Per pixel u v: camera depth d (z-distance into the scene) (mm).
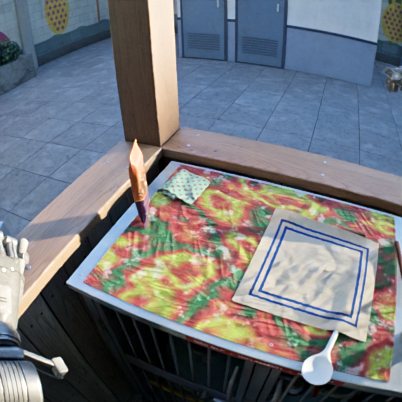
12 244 469
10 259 430
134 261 699
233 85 4291
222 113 3570
